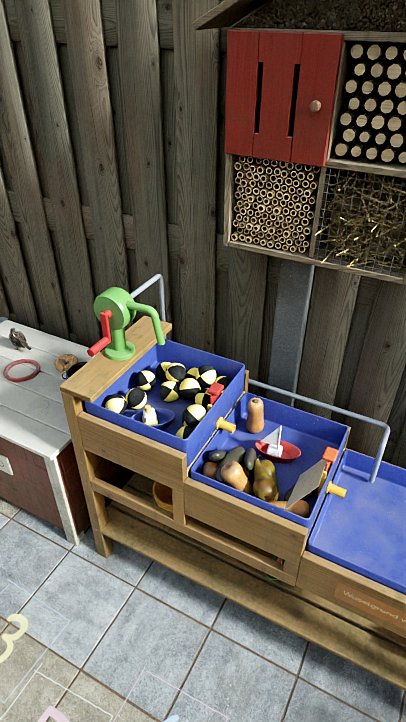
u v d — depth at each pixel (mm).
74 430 1428
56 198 1766
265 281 1537
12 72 1566
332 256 1265
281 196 1226
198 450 1342
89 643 1578
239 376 1478
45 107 1578
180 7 1225
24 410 1699
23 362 1909
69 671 1513
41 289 2085
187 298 1725
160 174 1509
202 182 1455
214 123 1342
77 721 1410
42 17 1416
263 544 1280
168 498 1810
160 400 1524
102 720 1412
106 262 1818
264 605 1503
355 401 1618
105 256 1804
